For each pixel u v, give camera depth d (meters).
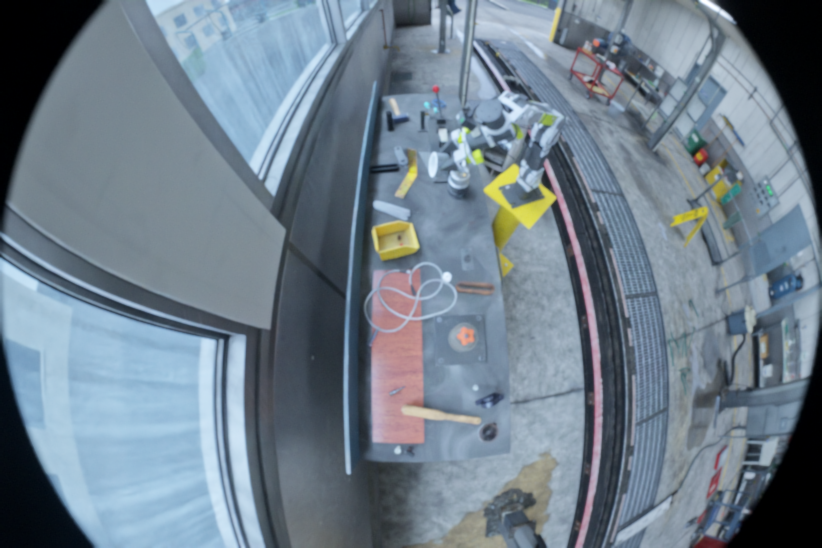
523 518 0.987
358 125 1.396
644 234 1.876
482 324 0.789
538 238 1.890
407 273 0.871
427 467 1.362
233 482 0.313
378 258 0.897
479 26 4.186
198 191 0.280
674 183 2.173
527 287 1.755
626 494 1.027
